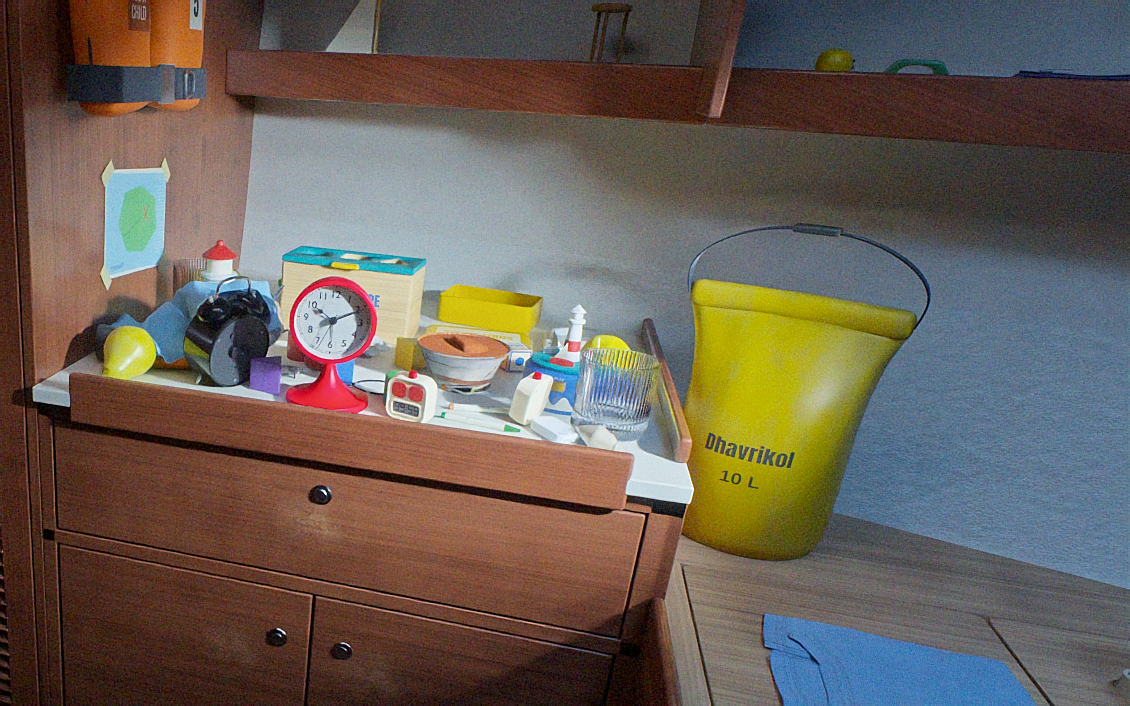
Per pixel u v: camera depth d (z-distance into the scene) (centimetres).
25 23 101.6
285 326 144.6
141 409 111.0
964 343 126.8
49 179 111.4
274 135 179.5
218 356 114.2
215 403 107.8
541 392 108.8
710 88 116.6
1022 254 122.6
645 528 99.2
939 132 112.3
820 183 134.4
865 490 132.0
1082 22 116.6
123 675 127.7
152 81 114.2
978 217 124.7
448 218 164.7
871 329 111.0
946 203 126.4
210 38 153.5
